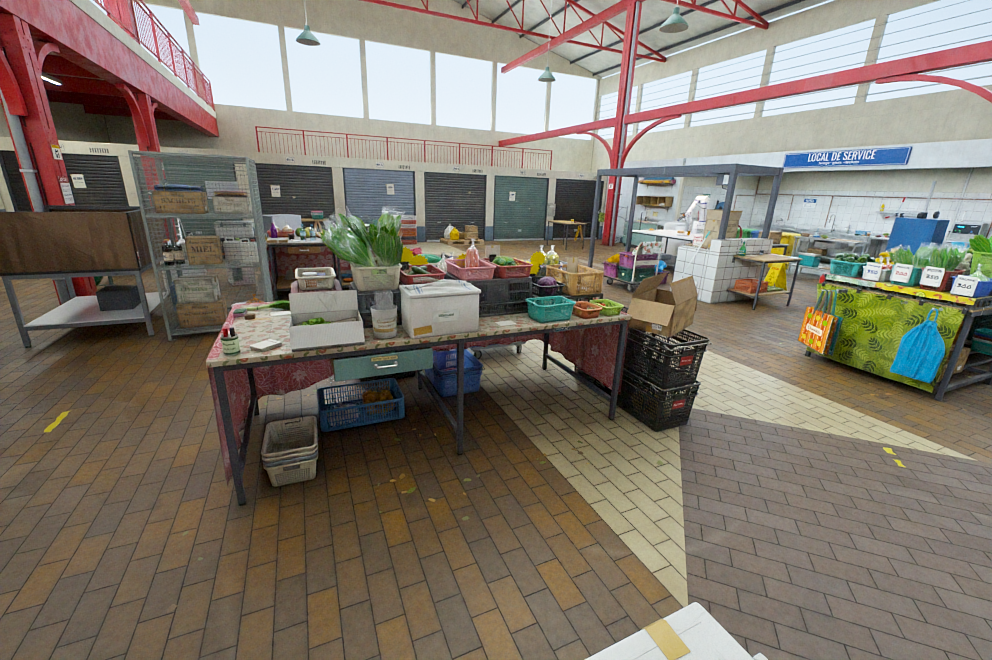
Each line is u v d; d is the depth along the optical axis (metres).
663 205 13.310
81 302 5.114
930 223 8.133
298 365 3.329
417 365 2.495
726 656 0.754
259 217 5.116
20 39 4.644
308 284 2.462
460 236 13.662
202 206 4.528
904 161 8.145
